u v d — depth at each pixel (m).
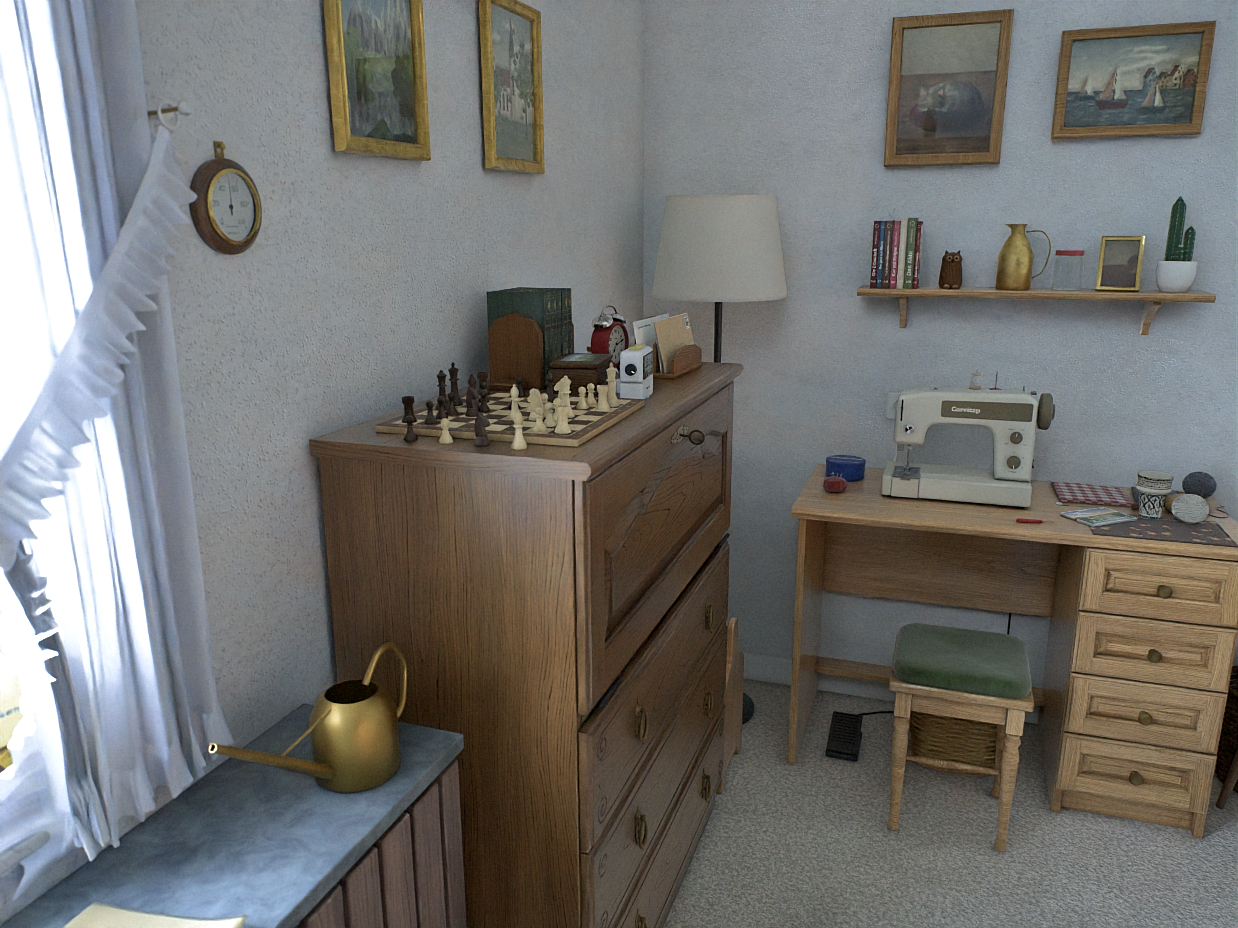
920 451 2.785
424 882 1.344
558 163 2.260
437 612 1.447
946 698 2.198
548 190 2.218
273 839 1.158
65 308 0.980
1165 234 2.445
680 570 1.839
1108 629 2.248
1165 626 2.203
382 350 1.622
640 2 2.716
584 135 2.399
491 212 1.958
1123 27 2.334
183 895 1.062
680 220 2.482
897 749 2.286
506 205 2.019
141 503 1.124
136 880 1.086
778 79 2.673
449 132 1.774
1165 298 2.341
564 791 1.447
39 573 0.986
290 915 1.036
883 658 2.976
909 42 2.511
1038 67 2.452
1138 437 2.580
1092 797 2.407
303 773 1.199
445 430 1.398
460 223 1.840
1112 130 2.397
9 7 0.900
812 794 2.501
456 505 1.389
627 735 1.591
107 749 1.098
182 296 1.192
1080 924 2.033
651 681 1.705
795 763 2.645
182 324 1.196
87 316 0.989
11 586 0.944
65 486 1.004
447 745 1.365
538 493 1.338
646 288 2.949
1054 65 2.439
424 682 1.488
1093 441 2.621
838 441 2.860
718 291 2.451
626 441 1.422
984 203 2.571
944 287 2.553
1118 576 2.217
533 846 1.493
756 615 3.087
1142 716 2.241
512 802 1.486
